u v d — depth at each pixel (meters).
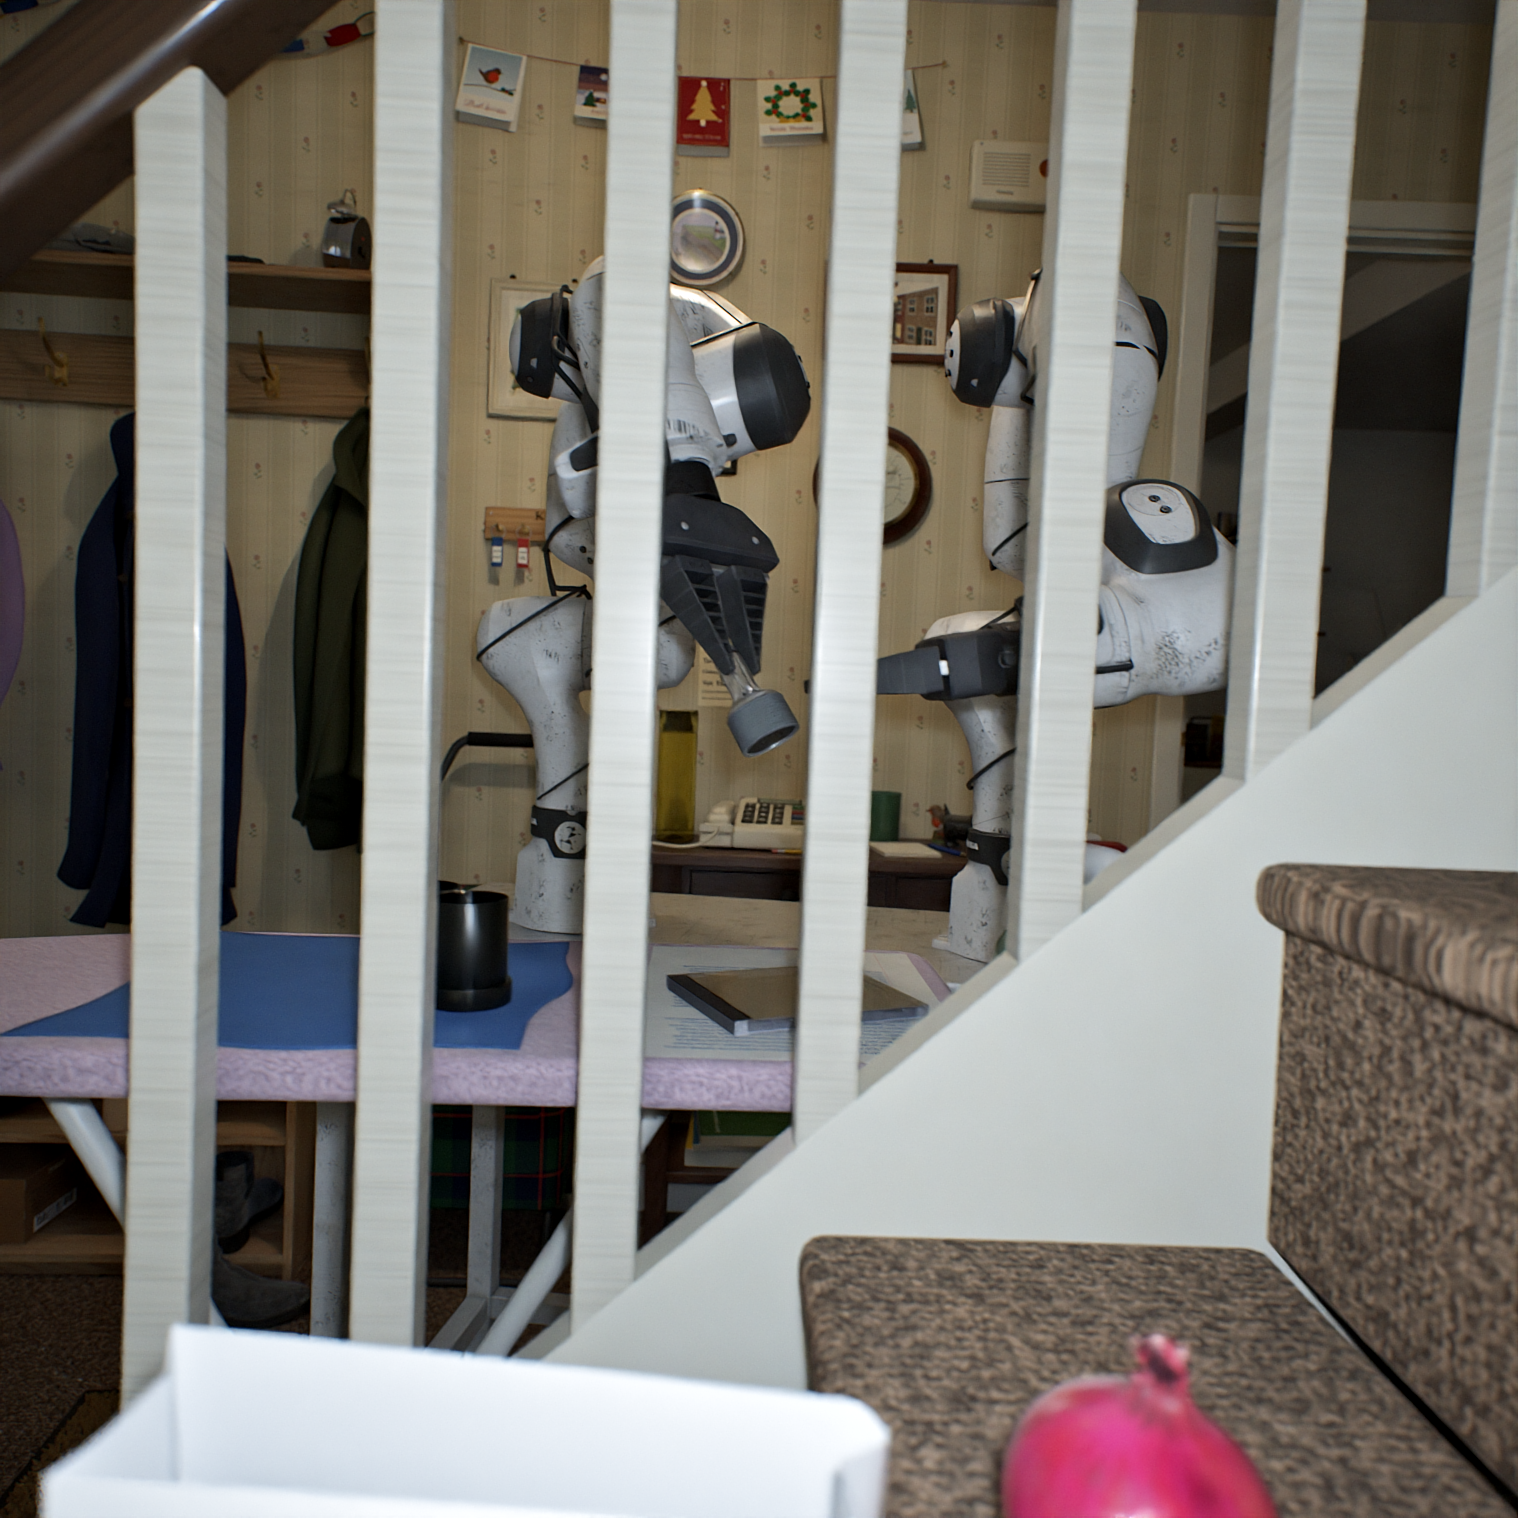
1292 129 0.615
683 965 0.947
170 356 0.602
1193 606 0.855
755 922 1.510
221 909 2.372
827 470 0.616
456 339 2.394
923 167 2.405
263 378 2.314
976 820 1.371
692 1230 0.641
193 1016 0.622
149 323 0.601
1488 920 0.475
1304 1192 0.607
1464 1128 0.484
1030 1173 0.639
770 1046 0.746
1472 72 2.430
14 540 2.367
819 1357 0.526
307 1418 0.368
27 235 0.616
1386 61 2.423
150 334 0.601
